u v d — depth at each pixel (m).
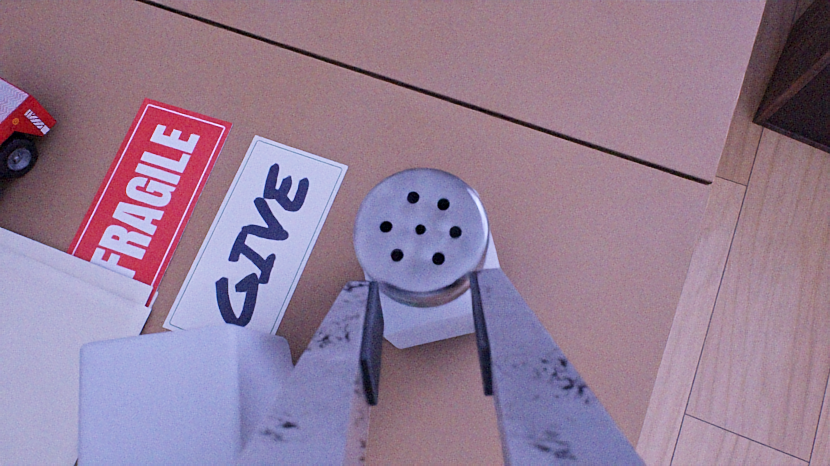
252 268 0.266
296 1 0.304
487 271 0.150
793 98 0.948
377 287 0.151
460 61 0.287
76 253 0.273
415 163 0.274
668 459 0.905
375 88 0.287
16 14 0.315
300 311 0.259
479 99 0.281
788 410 0.912
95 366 0.160
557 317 0.250
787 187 1.009
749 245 0.986
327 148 0.280
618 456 0.093
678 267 0.252
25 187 0.286
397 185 0.169
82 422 0.156
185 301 0.264
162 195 0.279
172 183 0.280
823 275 0.964
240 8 0.305
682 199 0.260
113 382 0.158
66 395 0.255
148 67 0.300
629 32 0.285
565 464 0.092
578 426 0.099
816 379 0.921
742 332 0.949
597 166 0.267
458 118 0.279
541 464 0.093
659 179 0.264
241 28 0.302
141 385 0.158
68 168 0.287
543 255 0.258
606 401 0.239
